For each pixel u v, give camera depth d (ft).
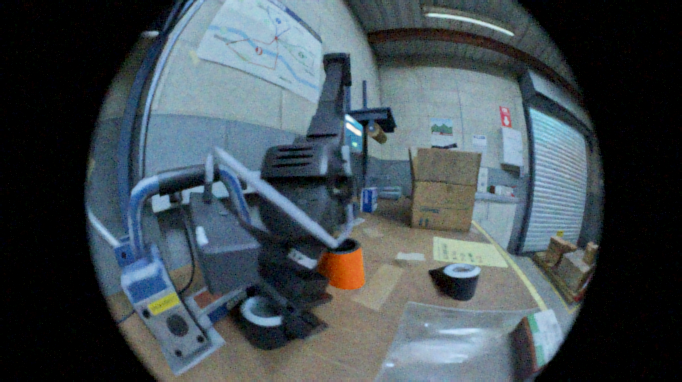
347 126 2.400
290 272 0.461
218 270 0.170
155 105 0.398
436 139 5.868
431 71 5.237
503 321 0.338
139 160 0.360
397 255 1.176
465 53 3.905
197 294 0.442
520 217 4.417
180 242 0.746
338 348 0.442
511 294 0.468
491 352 0.225
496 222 3.827
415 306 0.641
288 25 1.263
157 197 0.511
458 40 3.027
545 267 2.401
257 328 0.376
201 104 0.782
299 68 1.725
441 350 0.355
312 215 0.363
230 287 0.187
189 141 0.773
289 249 0.506
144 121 0.326
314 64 1.996
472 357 0.257
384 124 3.825
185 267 0.717
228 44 0.743
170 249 0.653
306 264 0.517
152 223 0.524
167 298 0.202
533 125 3.191
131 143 0.279
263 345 0.381
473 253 1.034
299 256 0.509
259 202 0.378
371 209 2.418
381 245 1.363
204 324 0.346
